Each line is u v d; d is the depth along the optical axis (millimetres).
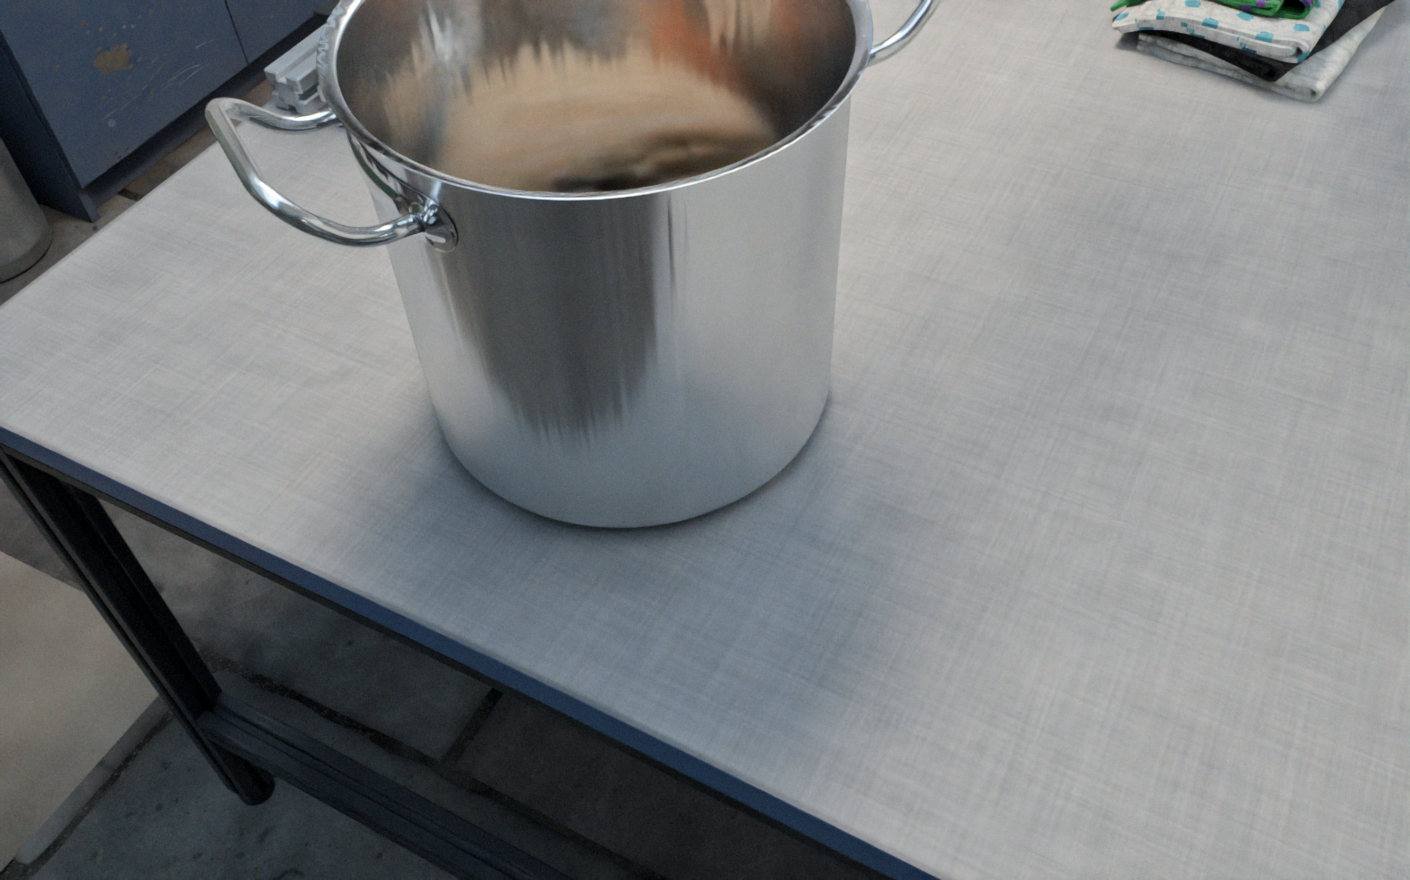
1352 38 1126
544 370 677
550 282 625
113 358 931
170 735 1519
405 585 783
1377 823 660
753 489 795
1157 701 711
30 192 2116
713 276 638
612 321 644
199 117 2364
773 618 756
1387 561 769
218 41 2288
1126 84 1121
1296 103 1091
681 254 619
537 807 1440
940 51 1170
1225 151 1050
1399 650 728
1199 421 850
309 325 948
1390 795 670
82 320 961
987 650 736
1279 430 843
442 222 620
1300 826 660
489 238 614
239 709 1293
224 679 1568
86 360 931
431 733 1507
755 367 709
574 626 757
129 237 1027
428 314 701
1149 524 794
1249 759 686
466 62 804
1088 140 1068
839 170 686
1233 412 855
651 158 907
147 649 1185
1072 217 1000
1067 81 1128
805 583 772
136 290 982
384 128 751
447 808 1442
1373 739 692
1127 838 659
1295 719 701
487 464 778
